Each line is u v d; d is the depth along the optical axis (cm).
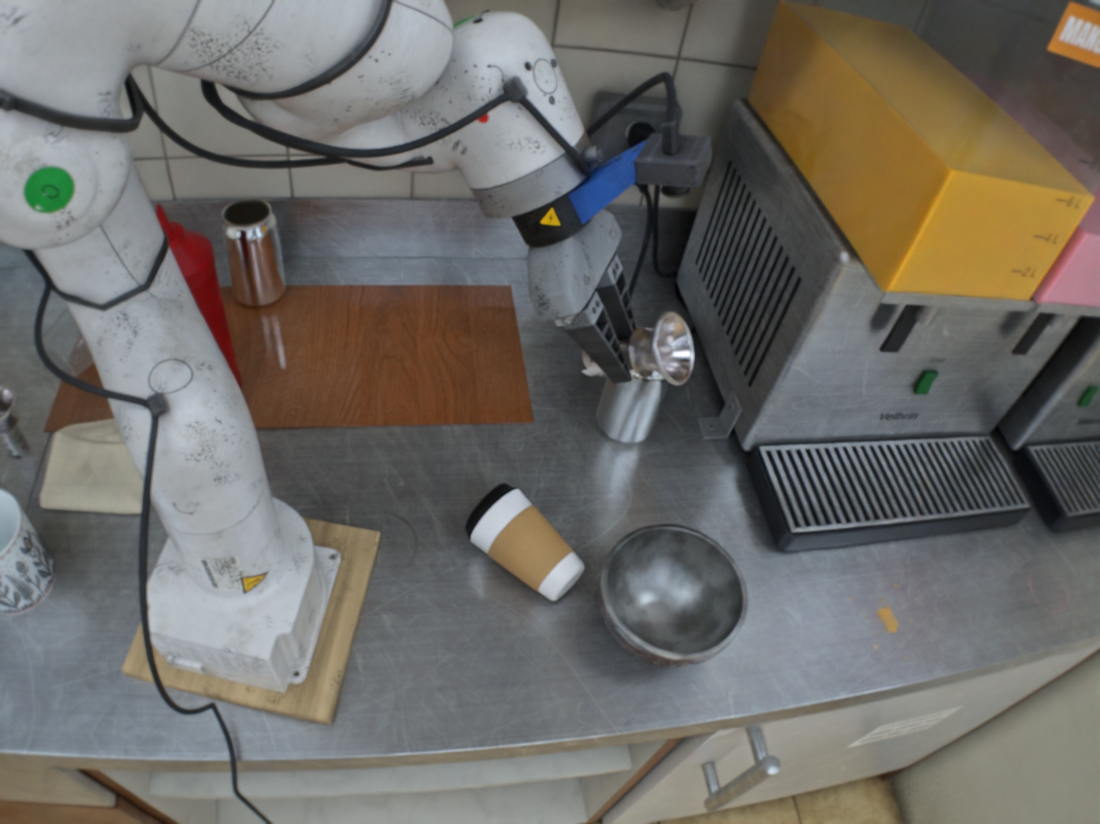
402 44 30.5
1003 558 77.2
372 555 65.6
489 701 59.6
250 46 26.6
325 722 55.4
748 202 76.4
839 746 98.1
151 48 24.7
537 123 38.5
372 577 65.6
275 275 83.6
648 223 81.0
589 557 70.4
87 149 25.1
